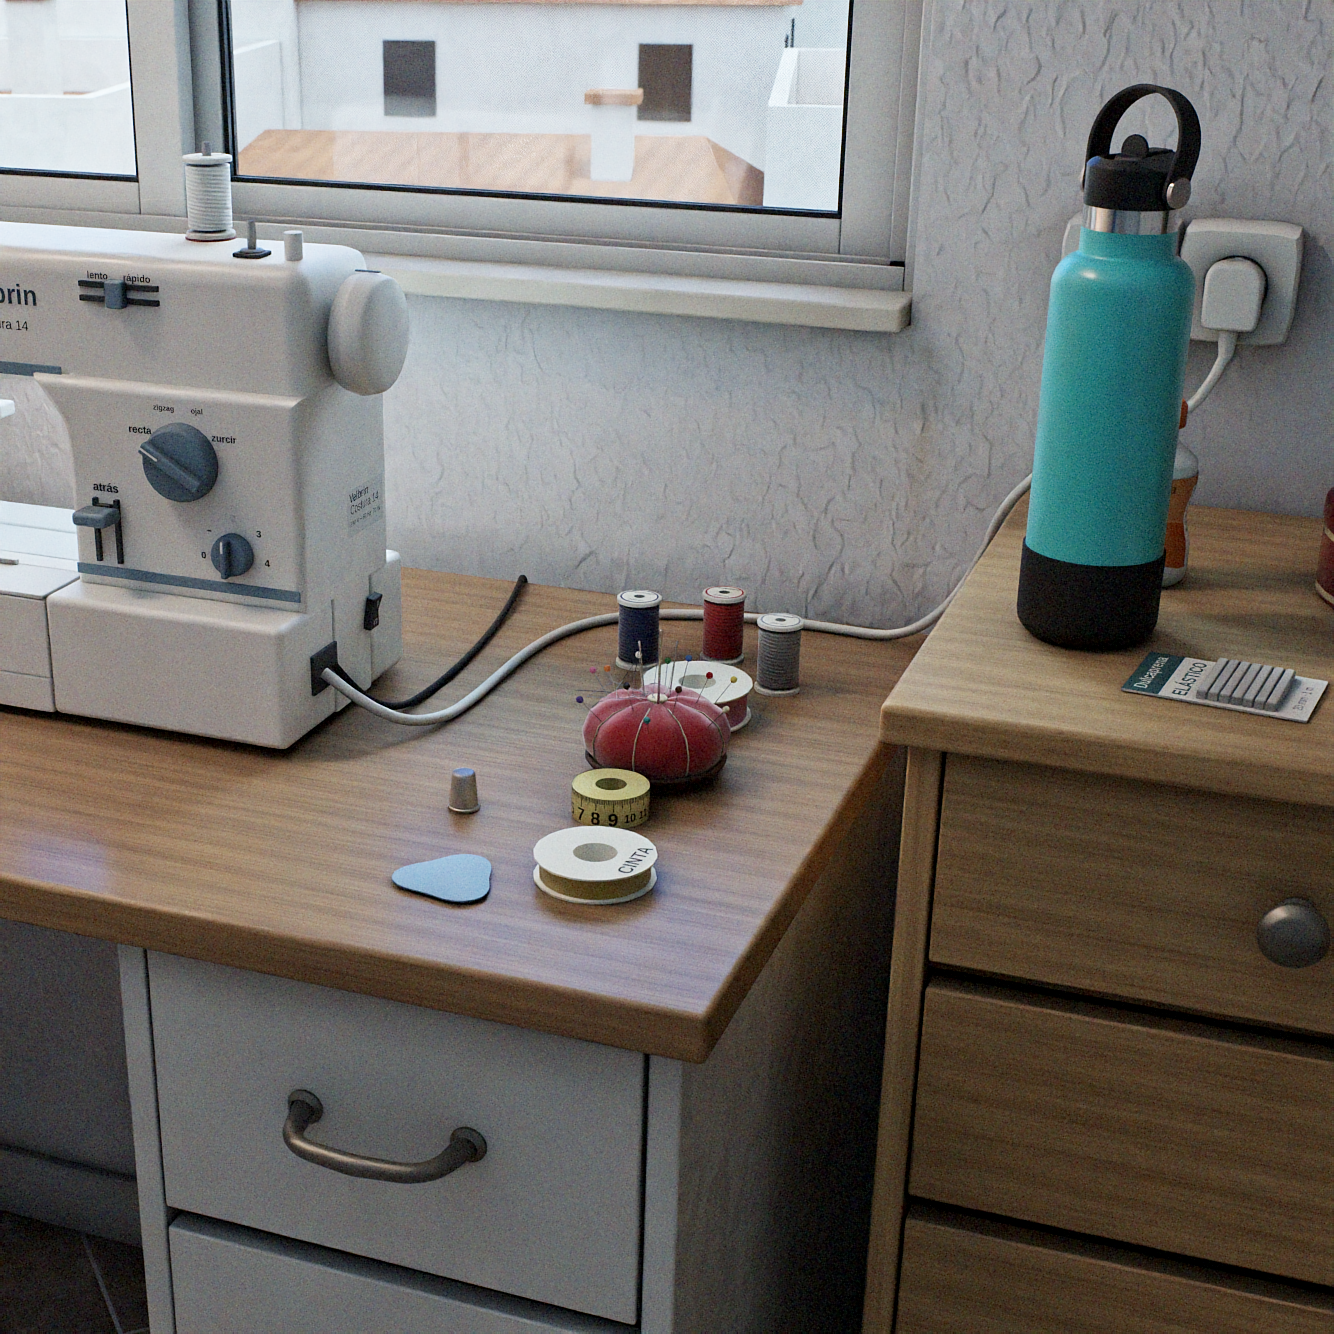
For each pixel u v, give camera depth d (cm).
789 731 131.1
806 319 143.2
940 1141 115.6
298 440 122.1
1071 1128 112.3
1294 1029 107.6
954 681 108.8
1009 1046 111.9
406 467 162.3
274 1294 119.5
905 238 147.8
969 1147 115.0
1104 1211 113.3
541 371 155.2
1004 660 111.7
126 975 115.3
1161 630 116.1
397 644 139.2
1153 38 131.4
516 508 160.0
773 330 147.5
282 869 113.0
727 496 153.2
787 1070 127.2
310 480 124.0
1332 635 115.4
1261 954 104.8
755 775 124.8
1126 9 131.4
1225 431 138.3
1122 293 105.3
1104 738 102.1
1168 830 104.3
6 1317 192.5
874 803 140.8
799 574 153.2
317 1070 112.3
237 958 108.0
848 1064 146.1
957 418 144.8
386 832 117.3
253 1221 118.0
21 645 131.0
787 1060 126.7
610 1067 105.0
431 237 158.0
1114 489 109.0
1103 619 111.6
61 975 195.0
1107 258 106.1
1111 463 108.5
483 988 102.8
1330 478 136.8
